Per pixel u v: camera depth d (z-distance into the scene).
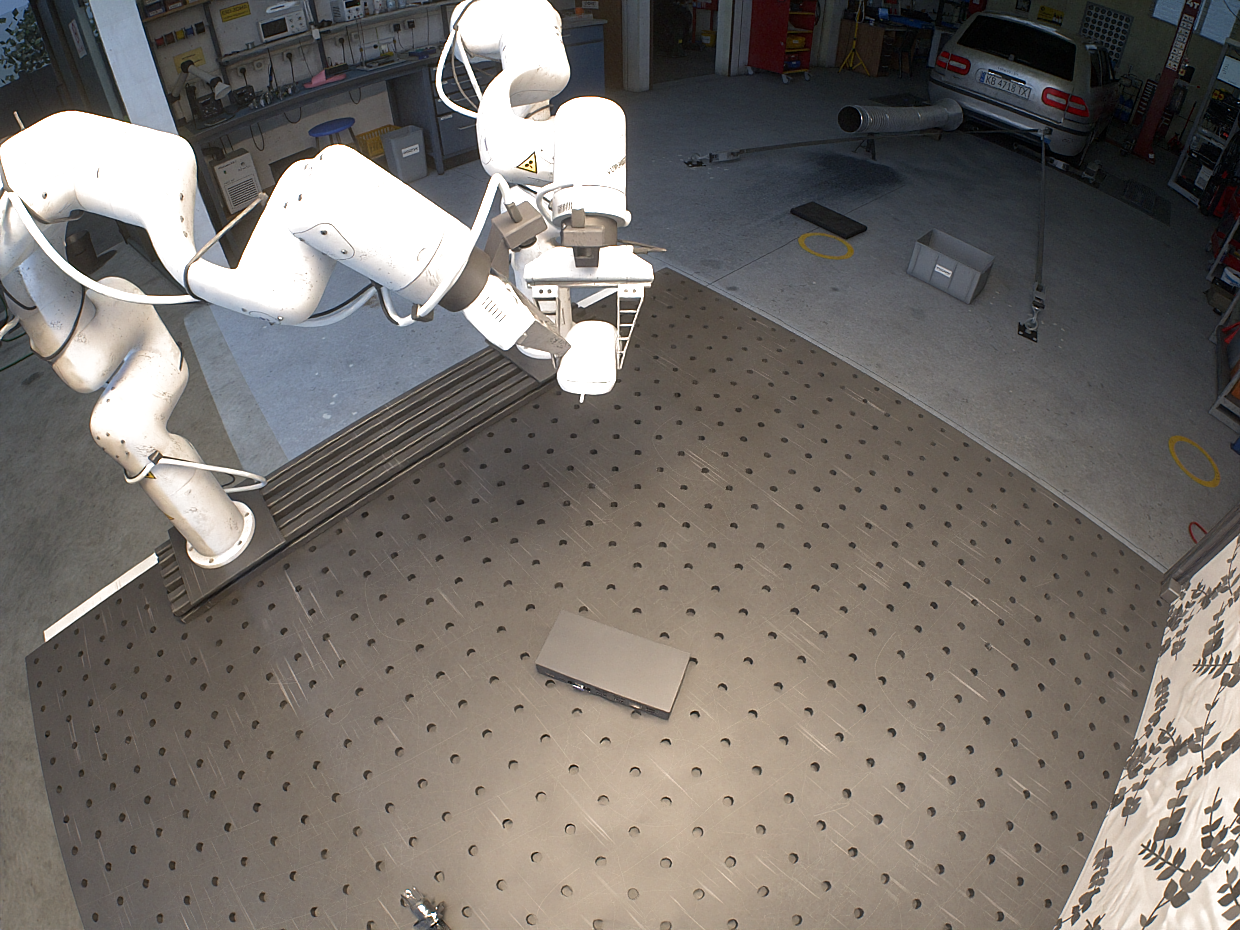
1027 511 0.851
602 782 0.614
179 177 0.369
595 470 0.937
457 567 0.818
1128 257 3.199
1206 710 0.447
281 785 0.592
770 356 1.129
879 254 2.911
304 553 0.832
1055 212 3.631
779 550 0.826
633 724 0.662
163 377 0.621
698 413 1.022
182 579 0.755
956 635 0.714
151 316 0.599
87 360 0.498
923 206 3.437
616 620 0.759
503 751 0.639
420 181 3.745
